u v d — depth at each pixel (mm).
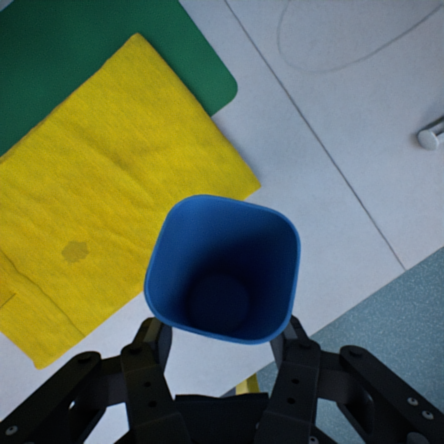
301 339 129
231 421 88
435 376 1331
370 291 356
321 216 346
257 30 324
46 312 346
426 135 323
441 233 350
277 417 79
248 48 326
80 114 319
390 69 330
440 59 330
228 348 362
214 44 326
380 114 335
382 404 96
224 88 329
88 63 324
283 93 332
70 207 331
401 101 334
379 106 334
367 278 355
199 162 324
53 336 353
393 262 353
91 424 112
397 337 1310
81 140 324
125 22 320
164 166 327
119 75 314
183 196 333
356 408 116
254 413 91
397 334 1309
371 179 343
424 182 343
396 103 334
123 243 339
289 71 329
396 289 1287
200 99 330
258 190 343
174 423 77
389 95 333
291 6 322
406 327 1306
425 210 347
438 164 341
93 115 321
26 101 328
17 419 89
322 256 351
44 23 320
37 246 333
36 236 334
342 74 330
